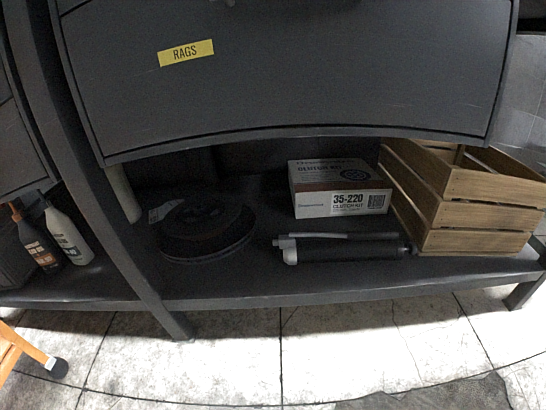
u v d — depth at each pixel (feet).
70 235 1.731
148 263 1.463
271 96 0.741
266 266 1.797
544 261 1.541
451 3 0.443
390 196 2.136
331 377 1.746
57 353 1.888
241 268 1.796
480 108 0.717
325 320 2.152
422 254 1.769
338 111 0.783
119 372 1.792
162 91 0.689
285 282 1.663
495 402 1.381
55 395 1.545
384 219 2.204
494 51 0.533
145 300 1.569
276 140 2.969
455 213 1.461
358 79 0.694
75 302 1.620
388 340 1.941
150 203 2.843
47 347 1.931
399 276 1.636
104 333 2.105
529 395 1.322
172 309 1.674
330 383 1.710
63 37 0.450
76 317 2.262
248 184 2.987
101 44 0.515
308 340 2.009
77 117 0.770
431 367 1.704
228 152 3.055
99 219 1.058
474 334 1.863
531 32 0.966
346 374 1.753
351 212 2.252
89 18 0.430
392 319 2.098
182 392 1.686
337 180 2.245
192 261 1.852
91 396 1.594
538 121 2.392
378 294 1.614
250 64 0.655
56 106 0.635
